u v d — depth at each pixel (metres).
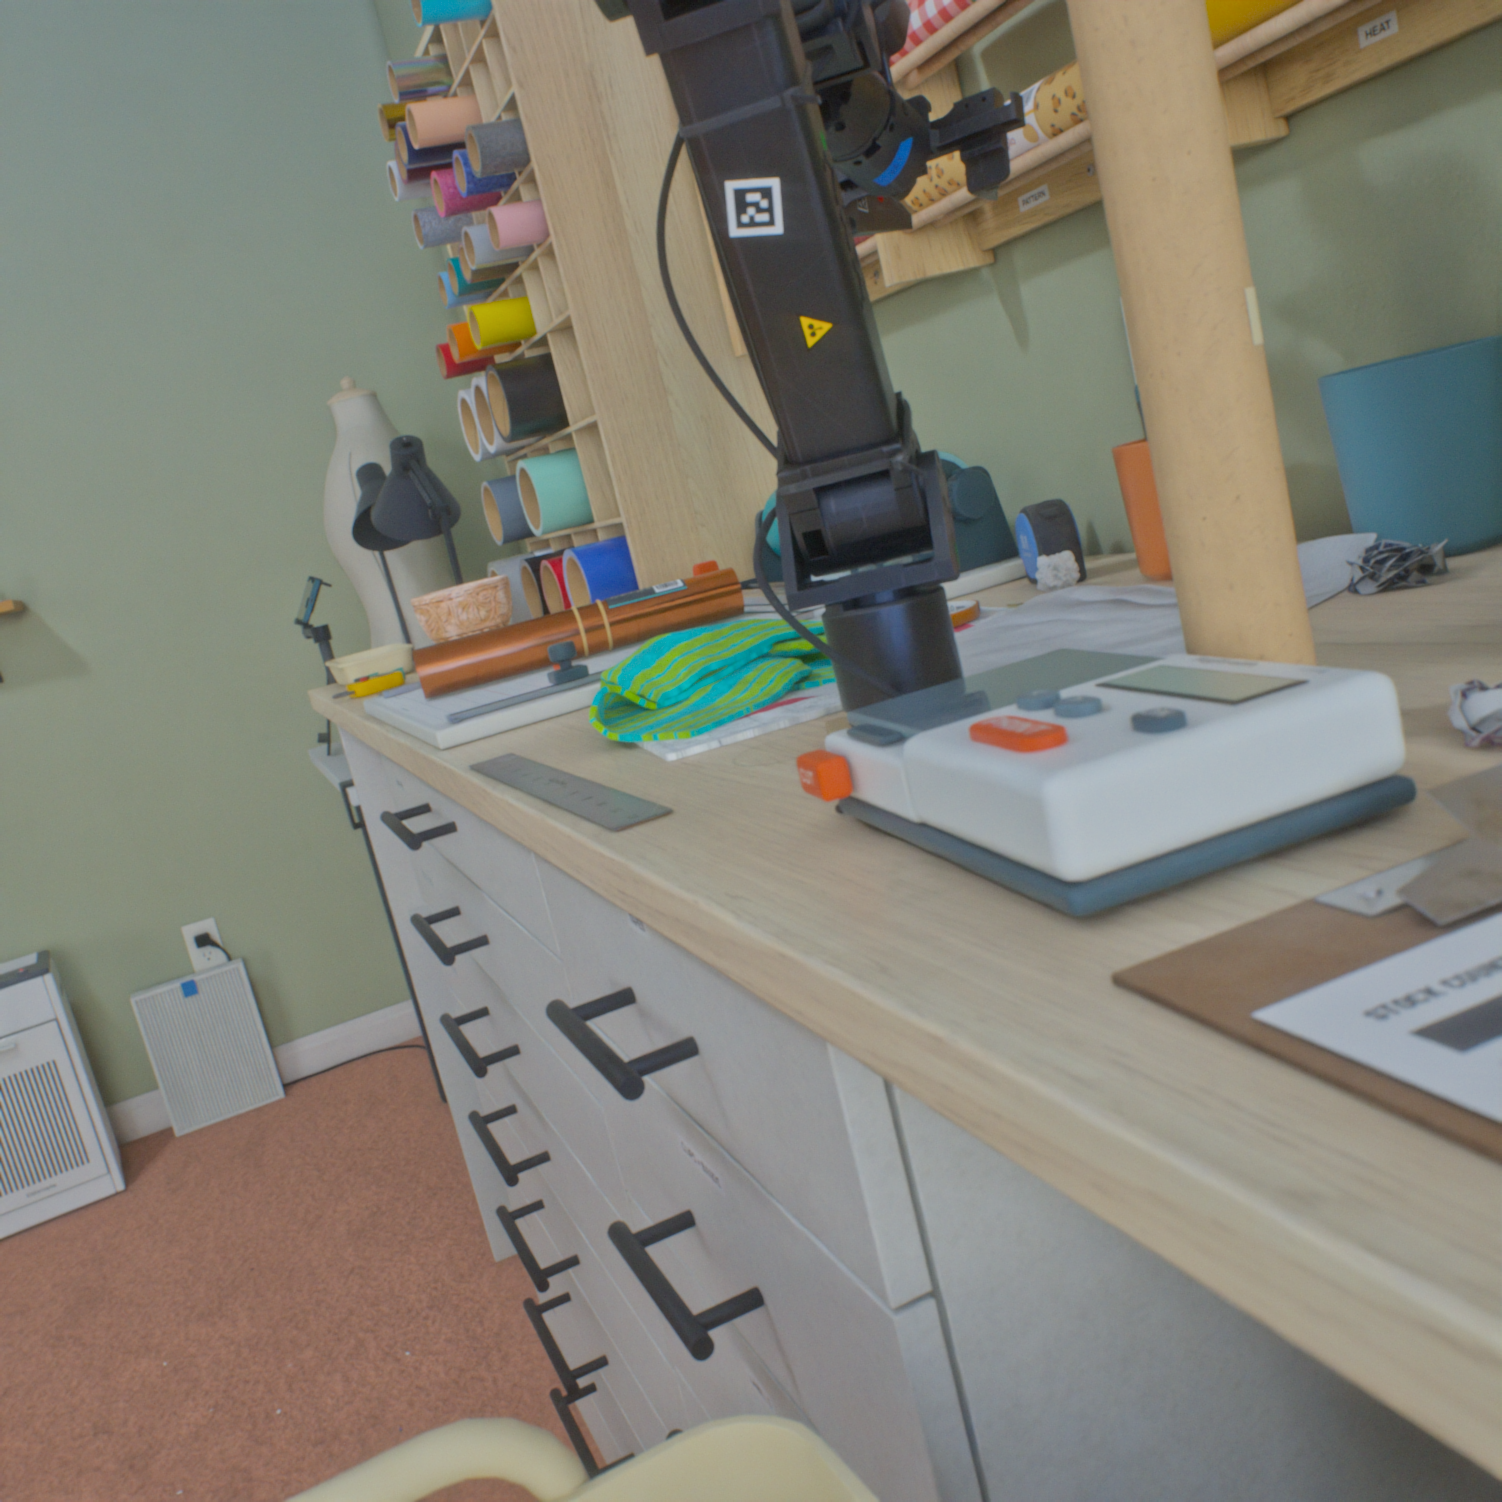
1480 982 0.294
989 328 1.318
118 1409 1.996
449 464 3.180
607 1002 0.736
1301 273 0.966
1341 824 0.406
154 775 3.005
